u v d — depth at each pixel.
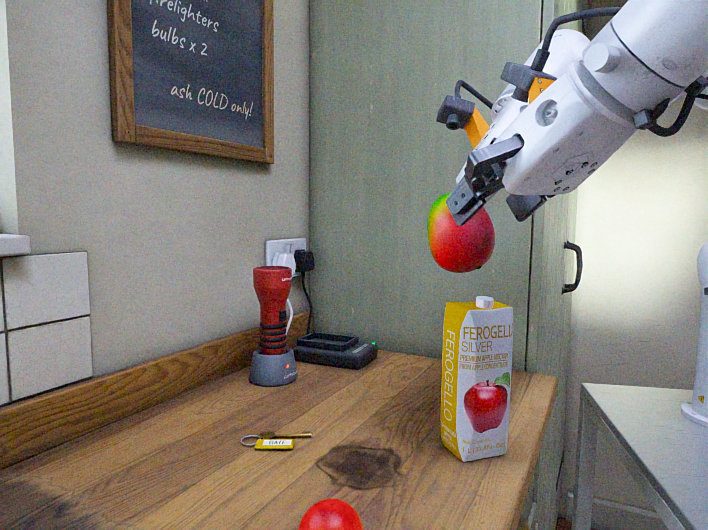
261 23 0.950
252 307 0.992
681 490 0.609
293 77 1.071
